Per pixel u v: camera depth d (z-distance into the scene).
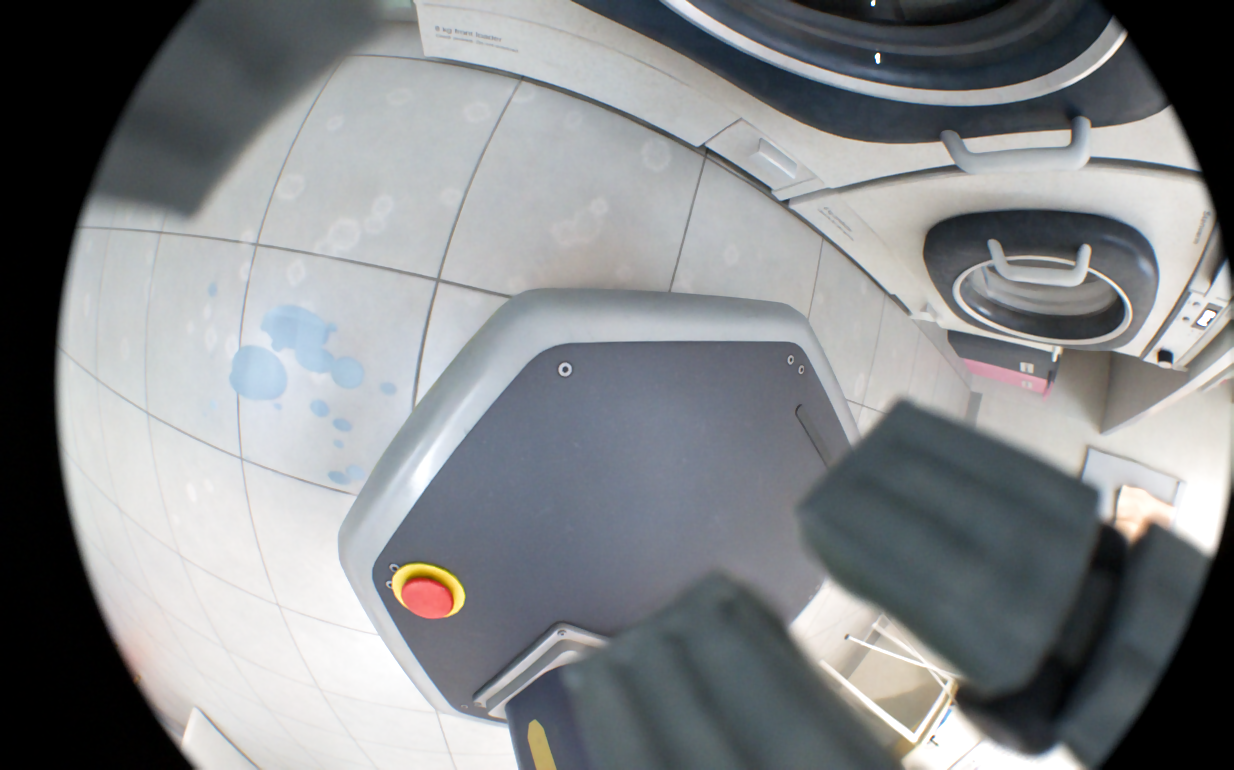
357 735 0.315
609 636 0.214
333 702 0.294
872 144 0.268
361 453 0.327
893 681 1.159
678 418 0.200
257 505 0.246
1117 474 0.406
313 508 0.297
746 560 0.258
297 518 0.284
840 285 0.622
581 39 0.230
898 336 0.775
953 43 0.098
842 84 0.172
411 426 0.147
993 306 0.432
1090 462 0.578
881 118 0.189
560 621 0.194
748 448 0.229
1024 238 0.205
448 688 0.164
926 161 0.244
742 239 0.500
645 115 0.361
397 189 0.289
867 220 0.431
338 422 0.307
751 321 0.212
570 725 0.133
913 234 0.400
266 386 0.248
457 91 0.284
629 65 0.267
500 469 0.161
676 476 0.208
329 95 0.196
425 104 0.271
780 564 0.283
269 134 0.164
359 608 0.336
